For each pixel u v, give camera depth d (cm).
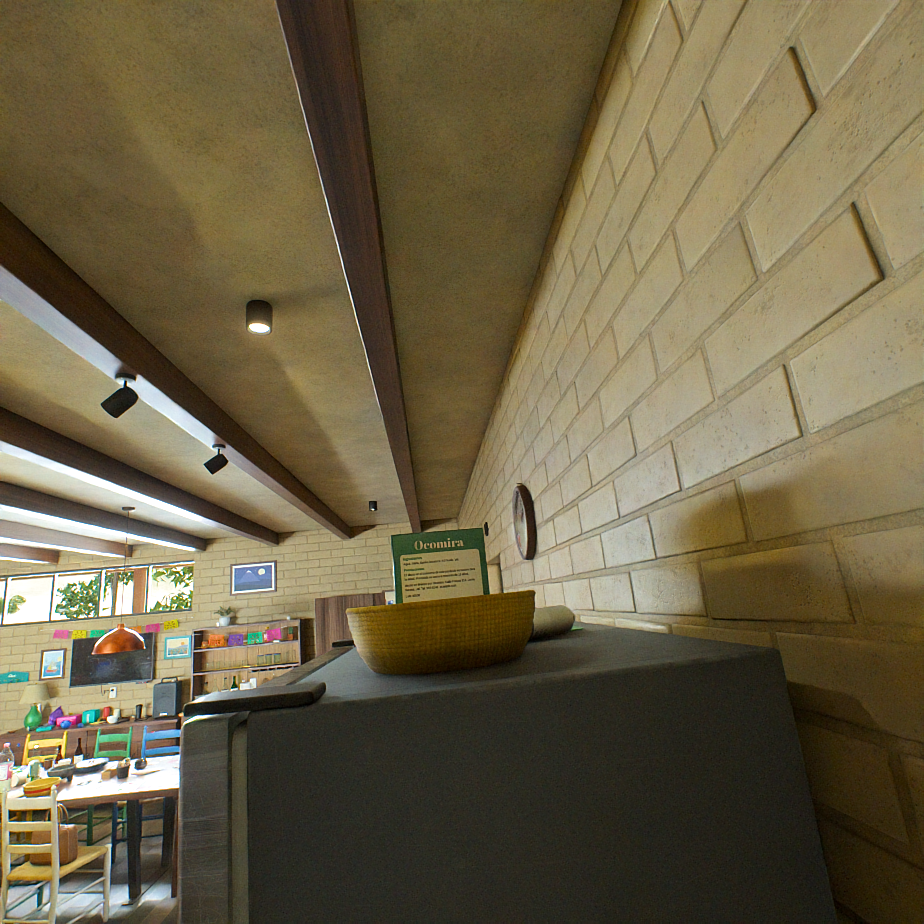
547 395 169.5
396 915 48.4
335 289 170.2
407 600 106.1
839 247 50.3
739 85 62.7
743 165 63.5
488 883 49.6
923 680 44.6
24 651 597.6
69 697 587.7
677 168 79.1
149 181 120.2
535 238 155.4
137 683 589.2
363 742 52.4
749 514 68.4
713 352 73.8
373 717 53.1
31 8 82.6
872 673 50.2
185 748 51.1
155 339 187.8
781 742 55.0
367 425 301.4
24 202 121.4
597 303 118.2
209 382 226.5
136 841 351.4
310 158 119.3
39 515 370.0
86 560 631.1
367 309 155.4
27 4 82.0
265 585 637.3
